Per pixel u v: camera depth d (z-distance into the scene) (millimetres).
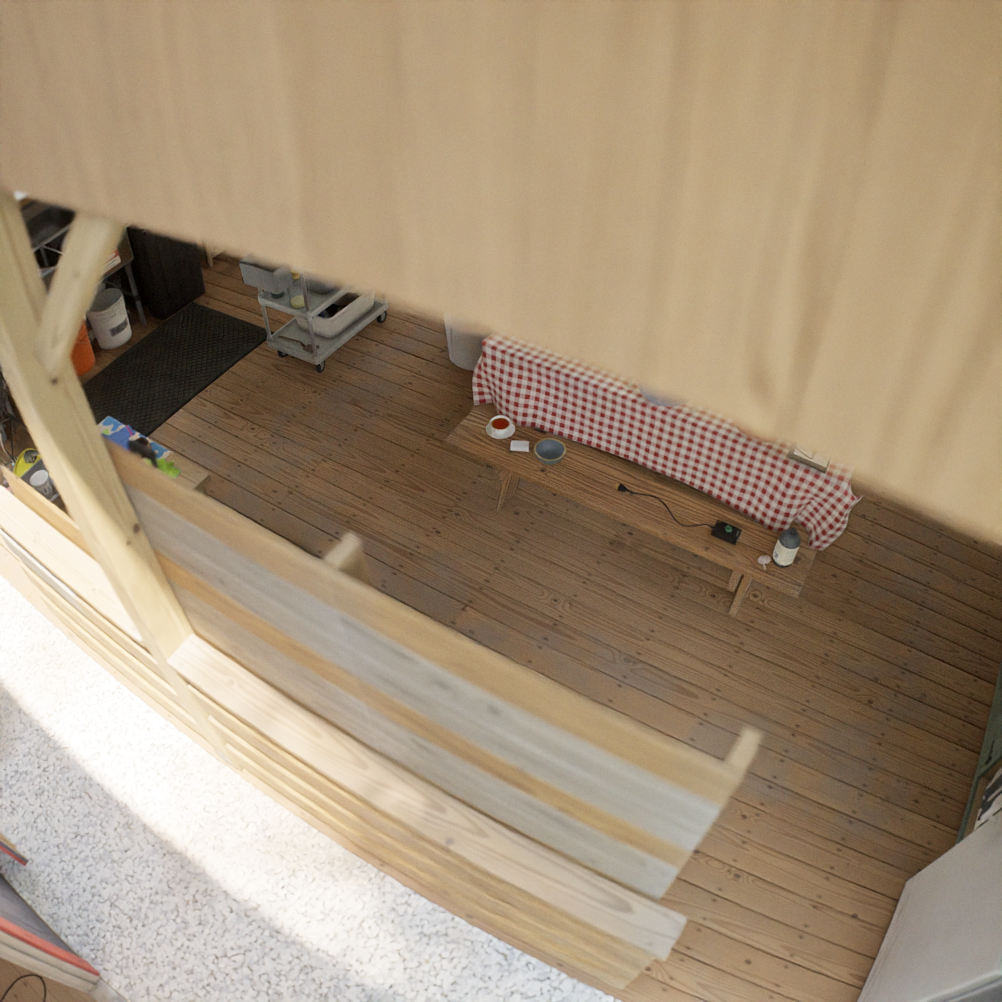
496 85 627
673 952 2748
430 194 747
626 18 527
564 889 2070
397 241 812
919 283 547
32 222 4636
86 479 1956
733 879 2950
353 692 2127
